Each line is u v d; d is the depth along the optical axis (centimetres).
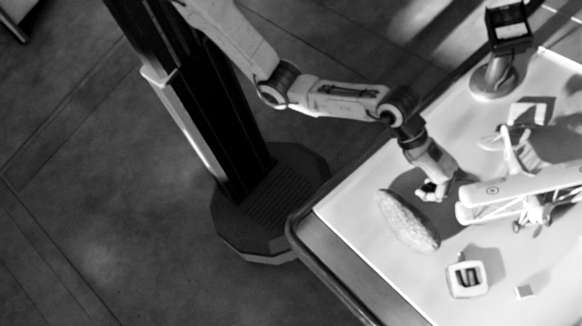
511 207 131.5
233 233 232.4
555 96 139.6
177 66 157.2
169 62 154.1
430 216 144.1
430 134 150.2
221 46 128.4
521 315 129.2
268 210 228.1
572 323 124.6
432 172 116.4
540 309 127.9
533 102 141.4
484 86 145.5
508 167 139.5
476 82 146.9
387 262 145.3
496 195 124.6
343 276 150.4
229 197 235.4
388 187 150.8
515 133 138.4
